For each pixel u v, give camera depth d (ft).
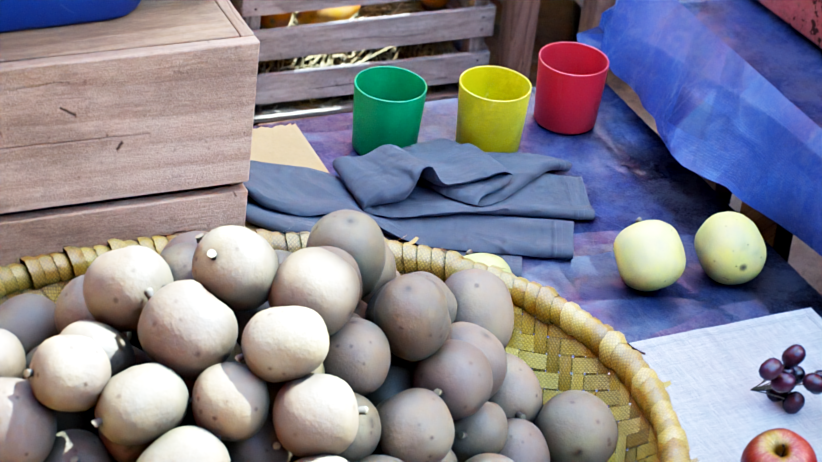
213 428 5.275
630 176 7.791
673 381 6.856
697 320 7.133
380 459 5.430
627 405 6.260
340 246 5.742
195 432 5.240
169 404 5.246
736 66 7.696
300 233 6.491
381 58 13.042
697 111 7.719
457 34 12.984
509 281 6.468
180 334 5.287
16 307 5.815
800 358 6.706
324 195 7.359
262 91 12.672
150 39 6.354
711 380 6.878
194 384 5.327
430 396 5.537
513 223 7.415
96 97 6.295
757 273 7.263
